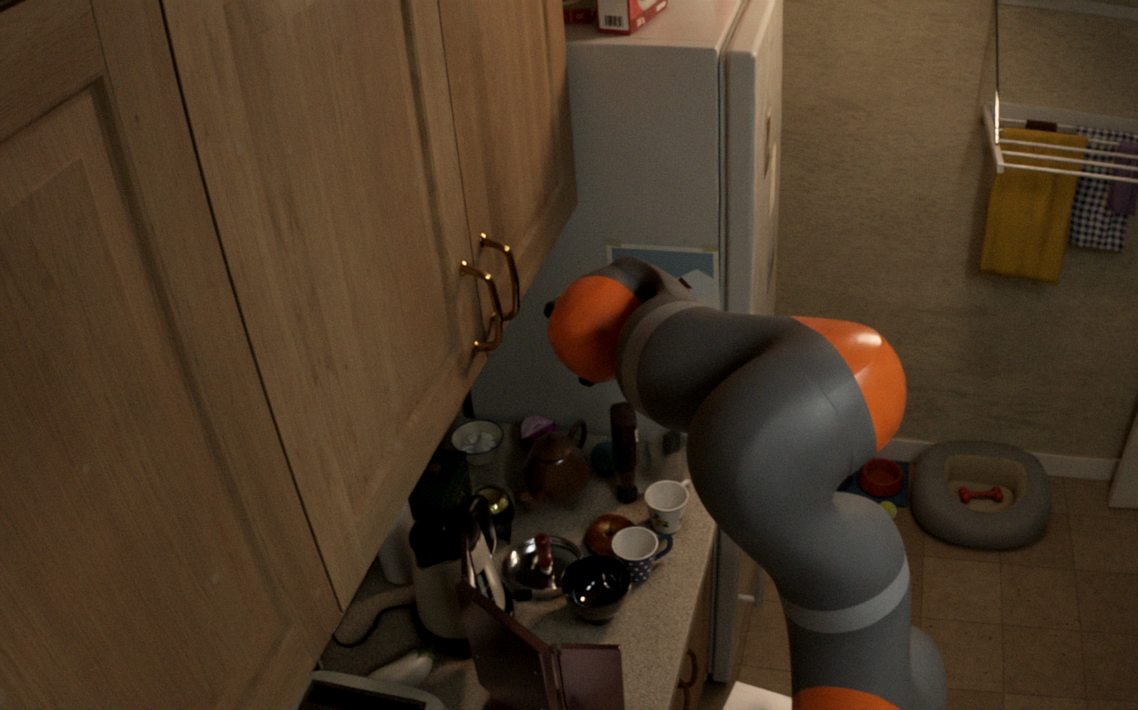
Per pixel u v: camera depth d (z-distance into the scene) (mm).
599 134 1702
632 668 1586
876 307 2945
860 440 820
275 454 871
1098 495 2999
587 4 1716
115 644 659
